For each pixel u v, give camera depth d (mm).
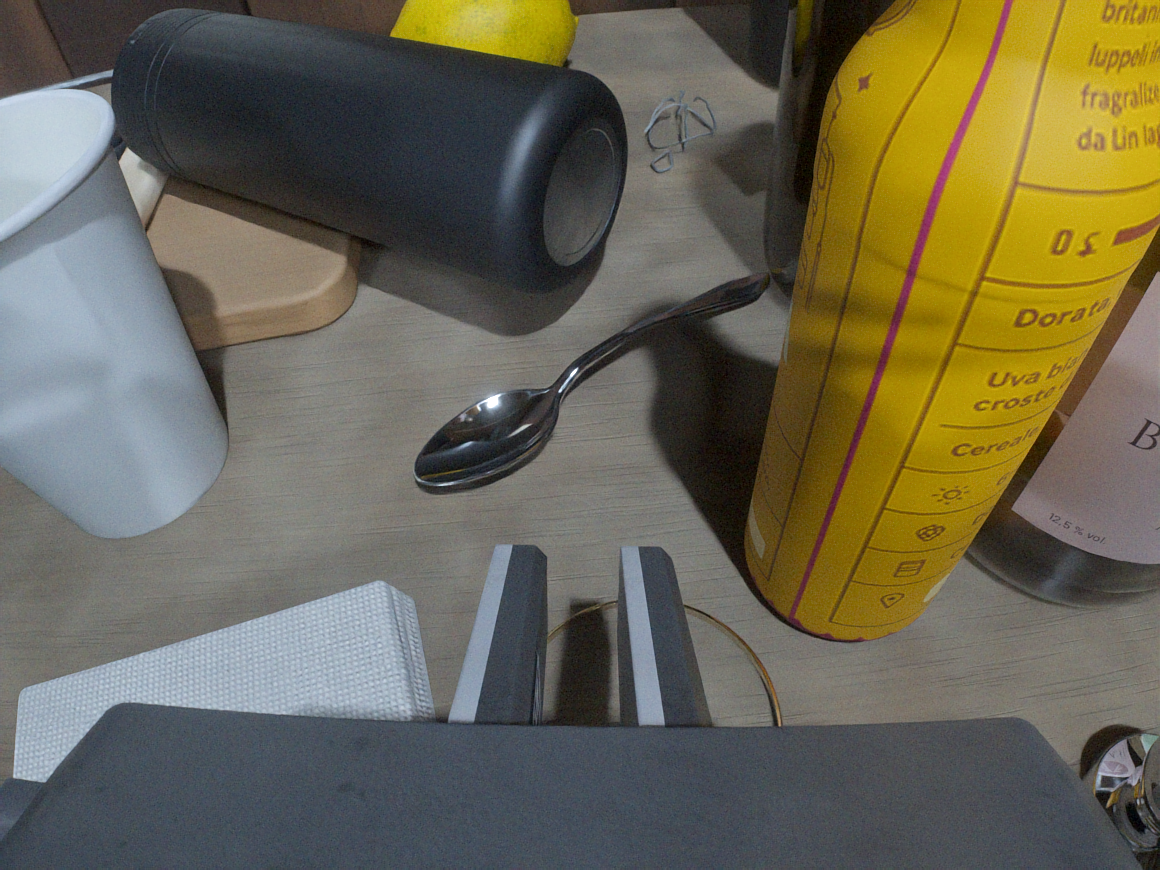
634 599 112
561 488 227
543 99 206
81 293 165
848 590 166
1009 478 140
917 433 123
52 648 201
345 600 183
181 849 54
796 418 145
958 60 87
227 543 222
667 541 213
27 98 185
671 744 66
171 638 202
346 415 253
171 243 299
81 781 59
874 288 110
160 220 311
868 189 102
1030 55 82
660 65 411
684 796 60
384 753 64
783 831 57
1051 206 87
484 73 216
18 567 220
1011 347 105
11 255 145
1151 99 83
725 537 212
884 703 178
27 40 446
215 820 57
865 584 162
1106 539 162
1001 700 175
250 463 242
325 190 244
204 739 65
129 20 446
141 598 211
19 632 205
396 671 170
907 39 93
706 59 413
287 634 178
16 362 161
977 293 99
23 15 433
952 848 54
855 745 65
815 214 119
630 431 240
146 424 200
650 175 336
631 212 318
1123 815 149
